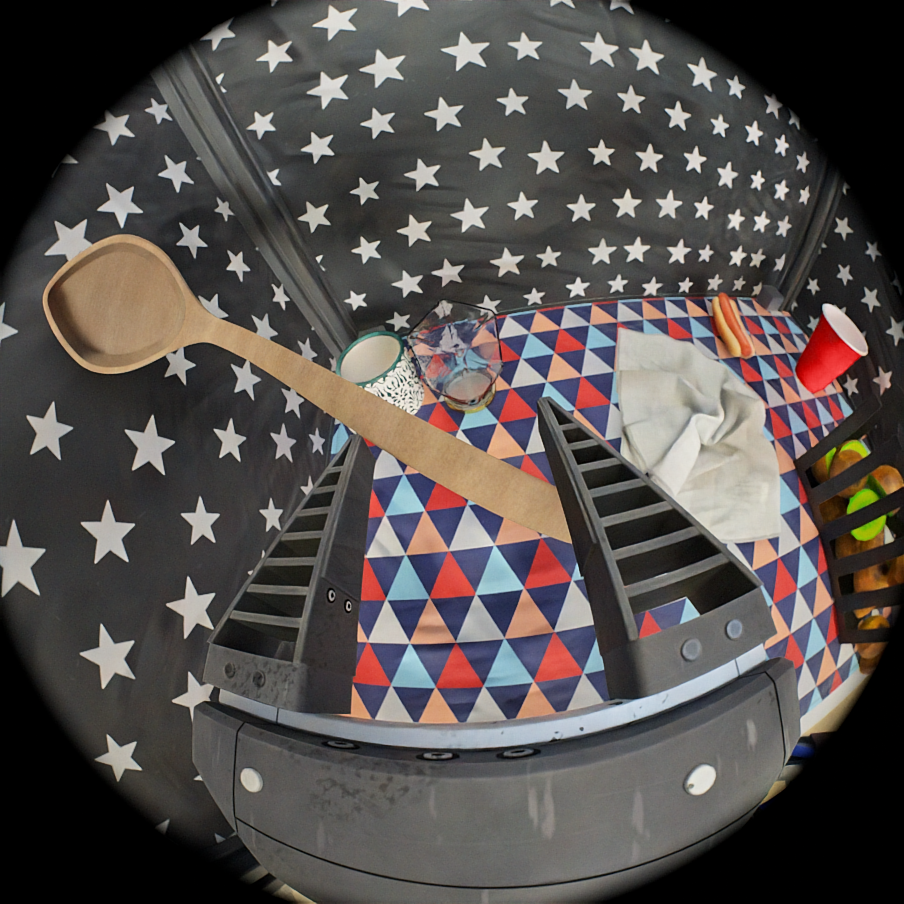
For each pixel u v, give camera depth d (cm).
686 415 28.8
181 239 15.3
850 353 14.8
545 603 25.0
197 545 16.5
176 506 15.4
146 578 11.7
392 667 24.9
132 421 12.6
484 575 27.6
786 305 30.4
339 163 21.8
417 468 10.8
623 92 13.5
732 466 25.1
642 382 30.9
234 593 18.6
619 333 36.9
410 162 22.9
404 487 33.8
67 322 6.6
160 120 7.8
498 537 29.0
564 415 9.7
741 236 25.2
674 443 25.3
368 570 30.2
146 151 8.4
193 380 18.2
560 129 19.1
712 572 5.1
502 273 36.6
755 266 28.9
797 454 22.5
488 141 21.1
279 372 13.1
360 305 39.5
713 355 31.9
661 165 20.3
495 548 28.5
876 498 9.6
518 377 37.2
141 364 11.0
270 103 13.7
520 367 37.9
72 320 6.9
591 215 28.3
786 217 18.8
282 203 24.0
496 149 21.9
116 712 5.5
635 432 29.0
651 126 16.2
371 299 38.9
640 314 37.9
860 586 9.5
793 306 29.4
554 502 10.1
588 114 16.9
